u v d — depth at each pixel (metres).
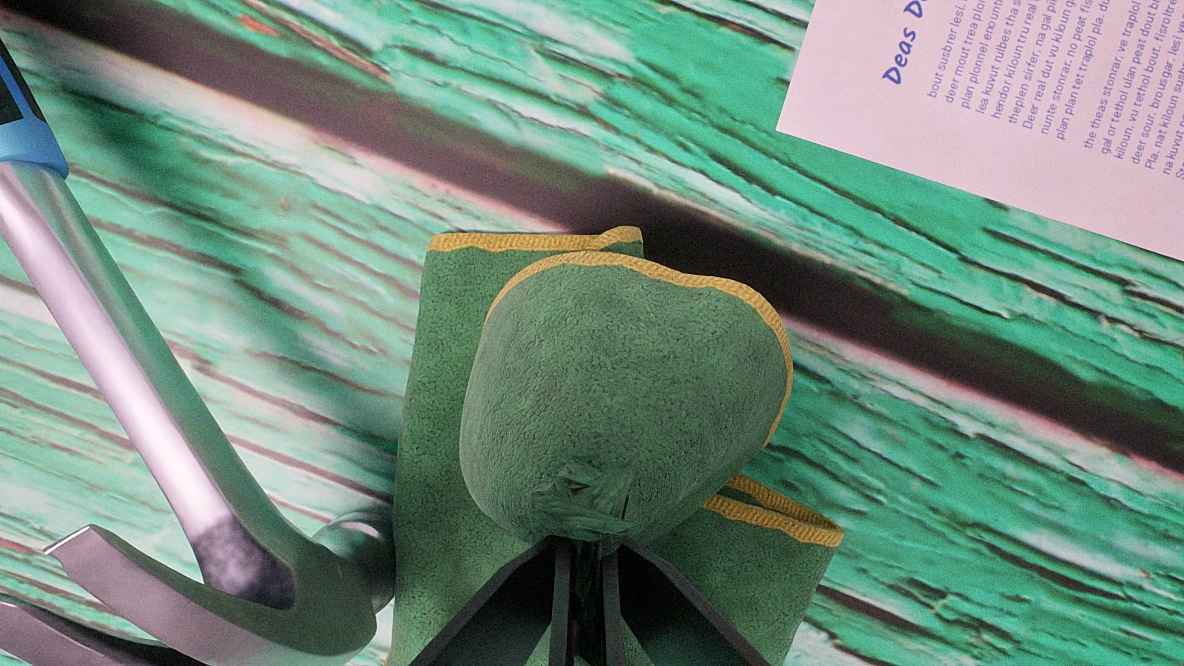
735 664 0.122
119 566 0.138
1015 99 0.253
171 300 0.246
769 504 0.254
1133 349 0.262
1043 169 0.255
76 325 0.190
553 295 0.191
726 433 0.175
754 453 0.239
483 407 0.186
